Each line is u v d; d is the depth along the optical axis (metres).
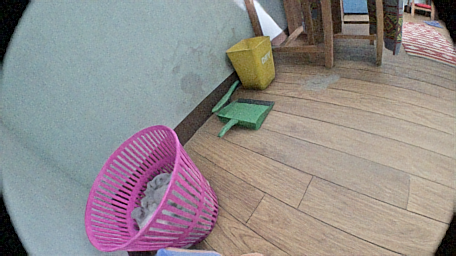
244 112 0.782
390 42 0.530
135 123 0.567
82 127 0.410
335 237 0.295
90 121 0.429
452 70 0.339
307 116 0.611
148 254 0.407
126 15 0.412
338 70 0.741
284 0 1.067
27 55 0.204
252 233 0.389
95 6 0.320
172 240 0.281
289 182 0.456
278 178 0.481
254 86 0.887
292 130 0.593
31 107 0.256
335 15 0.909
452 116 0.263
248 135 0.666
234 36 0.839
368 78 0.608
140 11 0.443
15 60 0.174
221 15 0.725
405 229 0.209
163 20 0.522
